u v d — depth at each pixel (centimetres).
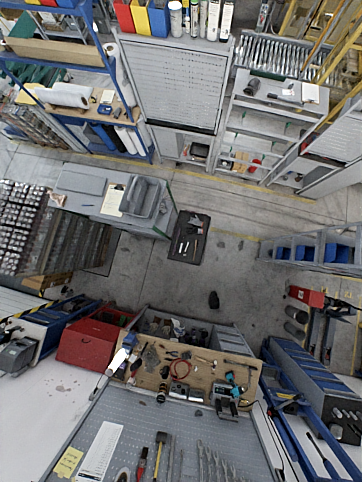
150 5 83.5
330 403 117.1
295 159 173.6
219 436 102.5
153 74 116.6
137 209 88.2
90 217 137.3
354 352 213.6
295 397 98.3
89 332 141.6
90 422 94.1
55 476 68.3
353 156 147.2
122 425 96.7
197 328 200.5
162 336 198.8
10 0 83.7
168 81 119.9
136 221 93.2
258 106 123.5
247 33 234.8
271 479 83.9
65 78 275.1
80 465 74.0
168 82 120.7
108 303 217.0
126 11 84.8
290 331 202.8
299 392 134.7
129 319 199.2
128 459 80.8
